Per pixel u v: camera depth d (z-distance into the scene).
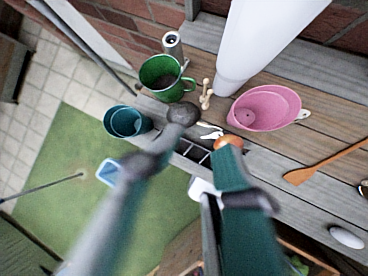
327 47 0.233
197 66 0.280
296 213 0.273
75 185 1.598
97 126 1.387
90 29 0.742
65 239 1.800
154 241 1.416
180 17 0.315
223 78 0.190
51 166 1.658
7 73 1.393
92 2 0.412
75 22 0.742
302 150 0.254
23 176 1.833
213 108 0.284
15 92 1.628
